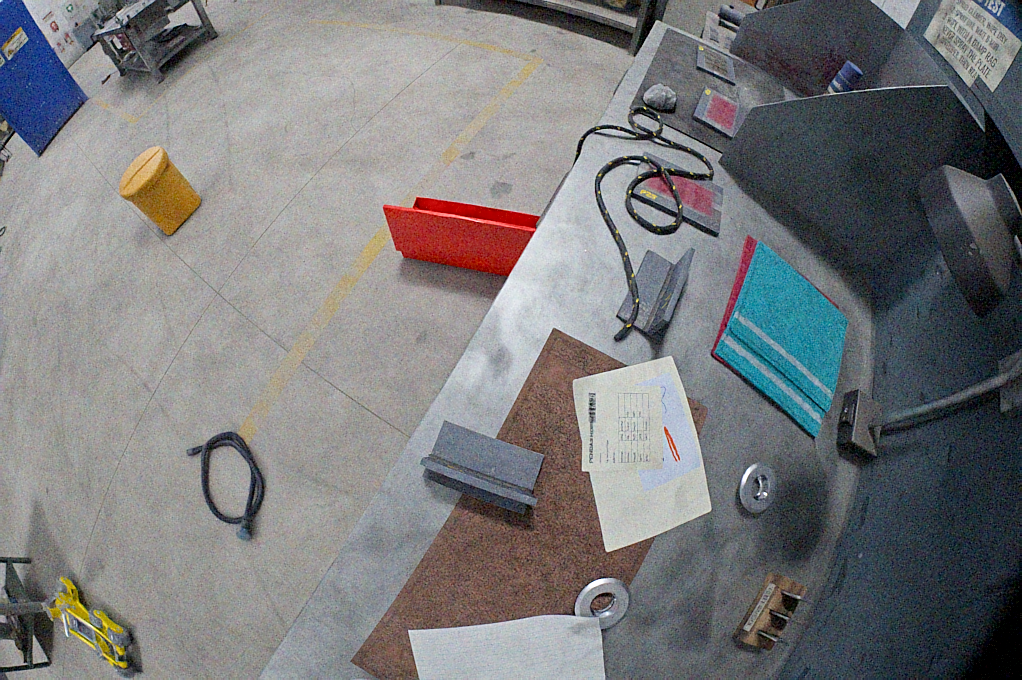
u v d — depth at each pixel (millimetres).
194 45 2883
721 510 346
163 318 1462
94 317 1479
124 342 1411
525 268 488
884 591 156
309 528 1103
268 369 1354
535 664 280
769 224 514
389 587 331
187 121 2148
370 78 2122
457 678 275
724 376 416
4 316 1523
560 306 465
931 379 247
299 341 1401
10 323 1490
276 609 954
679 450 376
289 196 1719
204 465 1163
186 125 2126
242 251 1595
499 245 1273
